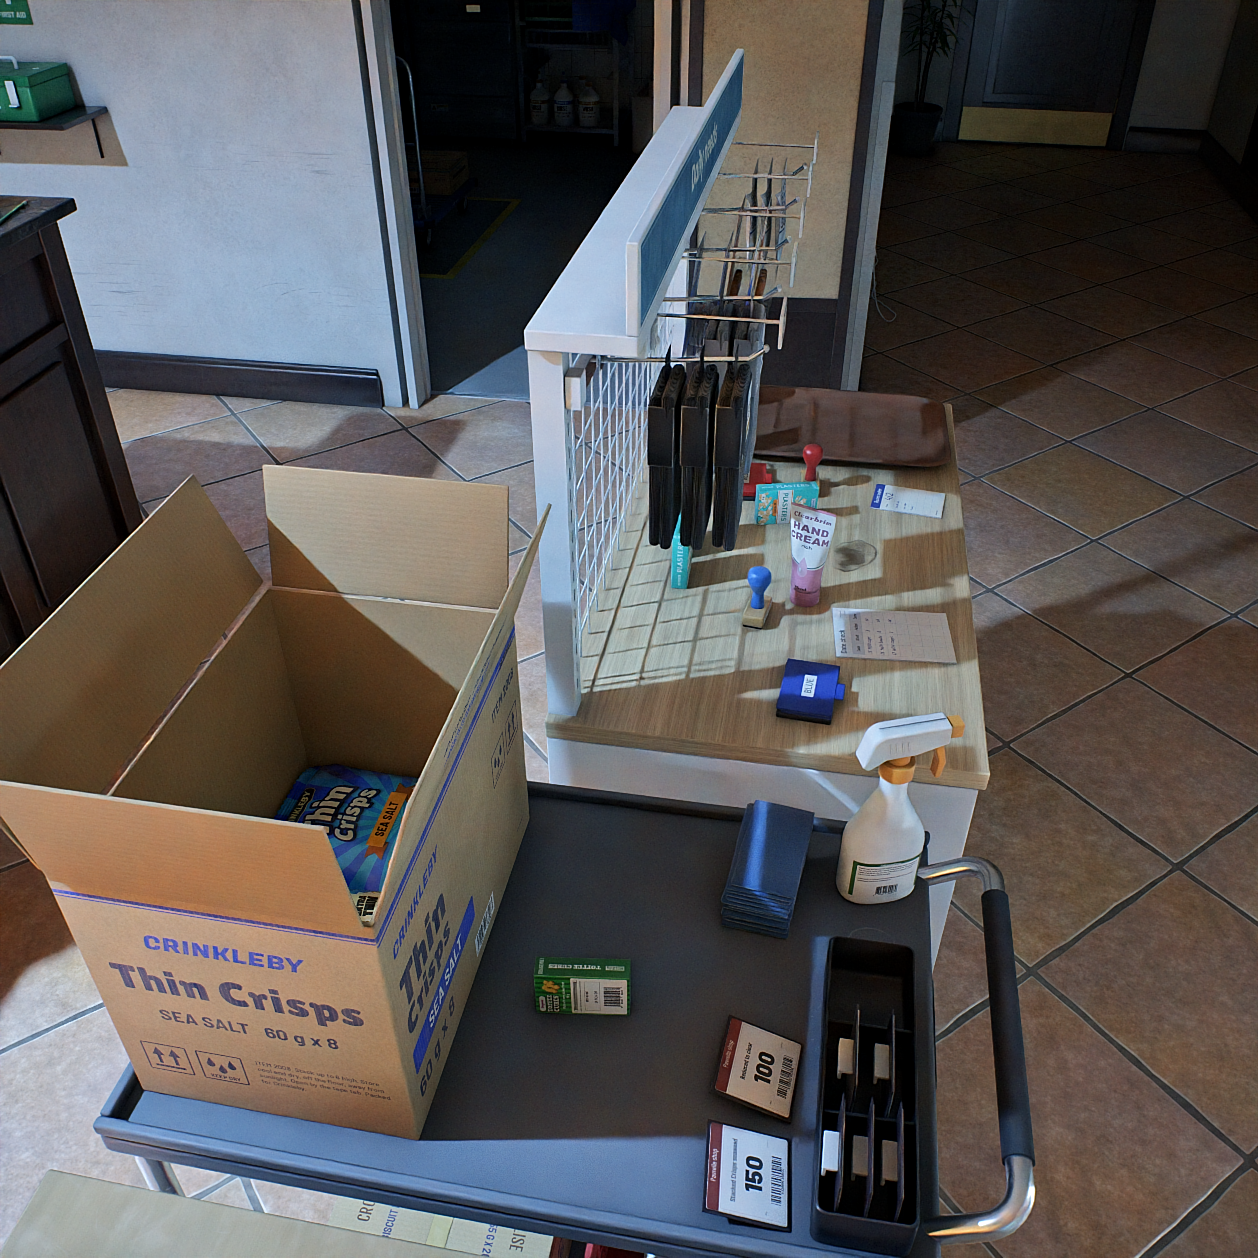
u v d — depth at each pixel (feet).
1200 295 16.209
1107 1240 5.661
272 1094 3.187
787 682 4.482
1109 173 21.348
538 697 9.087
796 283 10.607
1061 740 8.654
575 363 4.038
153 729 8.791
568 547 3.948
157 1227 2.834
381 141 11.537
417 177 18.322
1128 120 22.351
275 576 3.751
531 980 3.627
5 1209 5.799
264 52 11.235
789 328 10.875
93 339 13.535
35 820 2.537
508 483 11.862
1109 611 9.999
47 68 11.330
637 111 21.991
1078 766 8.424
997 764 8.446
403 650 3.808
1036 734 8.710
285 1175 3.135
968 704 4.449
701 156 4.436
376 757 4.135
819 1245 2.958
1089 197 20.081
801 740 4.286
